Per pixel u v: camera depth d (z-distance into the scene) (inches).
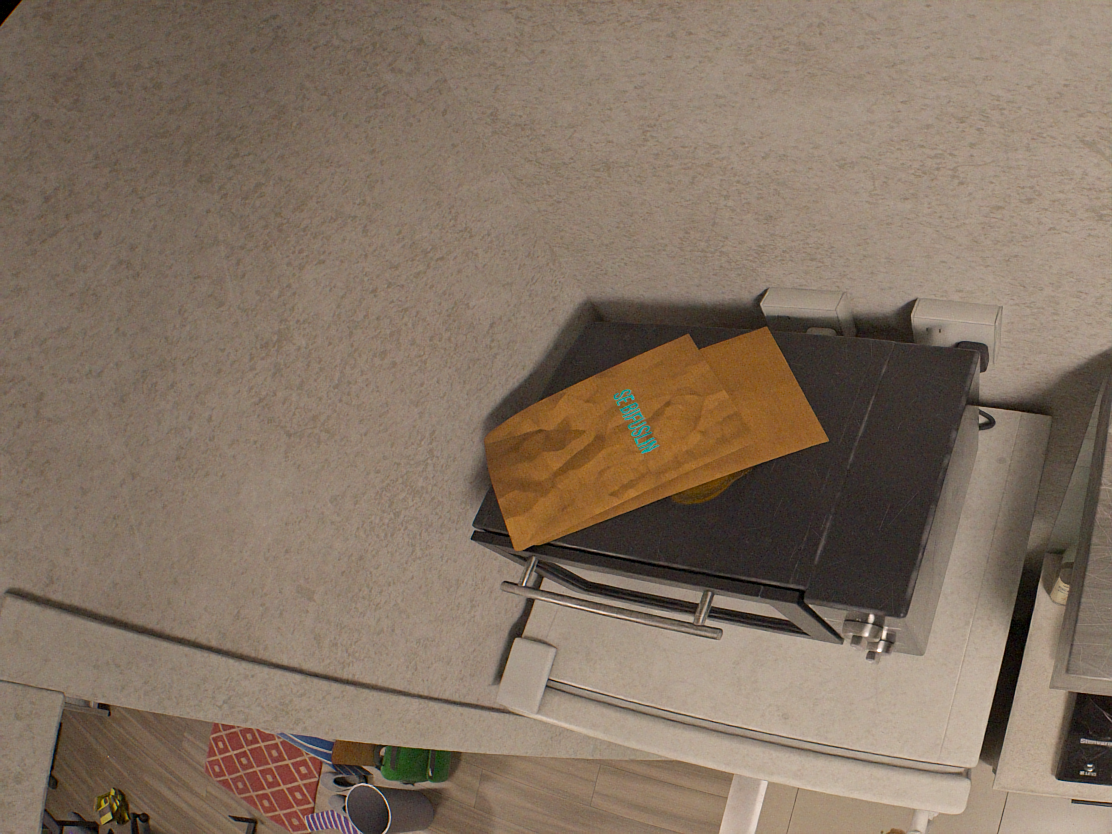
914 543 21.67
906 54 16.19
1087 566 25.03
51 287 6.53
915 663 29.26
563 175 22.25
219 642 13.77
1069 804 78.61
